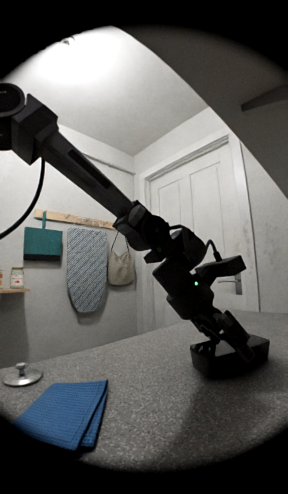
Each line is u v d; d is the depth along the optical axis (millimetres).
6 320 1123
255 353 325
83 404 227
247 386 264
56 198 1446
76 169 264
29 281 1252
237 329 286
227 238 1328
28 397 243
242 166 1197
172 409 228
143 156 1935
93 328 1529
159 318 1714
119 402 245
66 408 217
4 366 1068
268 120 256
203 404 233
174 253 350
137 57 1009
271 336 471
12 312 1155
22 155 265
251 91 209
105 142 1803
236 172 1224
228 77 192
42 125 223
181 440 174
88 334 1493
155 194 1857
